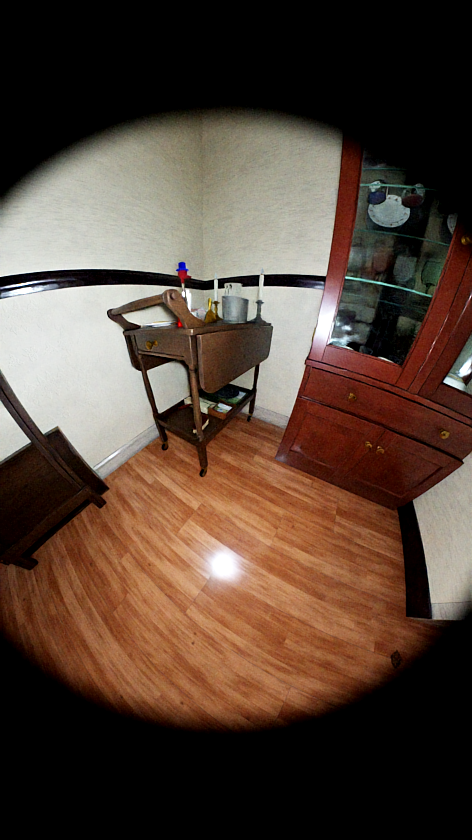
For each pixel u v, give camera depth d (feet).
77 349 1.528
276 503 2.215
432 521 1.093
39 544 1.292
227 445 3.245
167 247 1.821
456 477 0.985
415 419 1.163
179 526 1.932
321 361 1.578
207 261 2.482
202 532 1.881
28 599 0.755
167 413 2.810
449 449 0.974
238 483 2.528
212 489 2.435
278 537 1.800
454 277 0.433
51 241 0.747
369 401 1.442
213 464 2.849
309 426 2.109
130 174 0.809
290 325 2.436
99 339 1.723
